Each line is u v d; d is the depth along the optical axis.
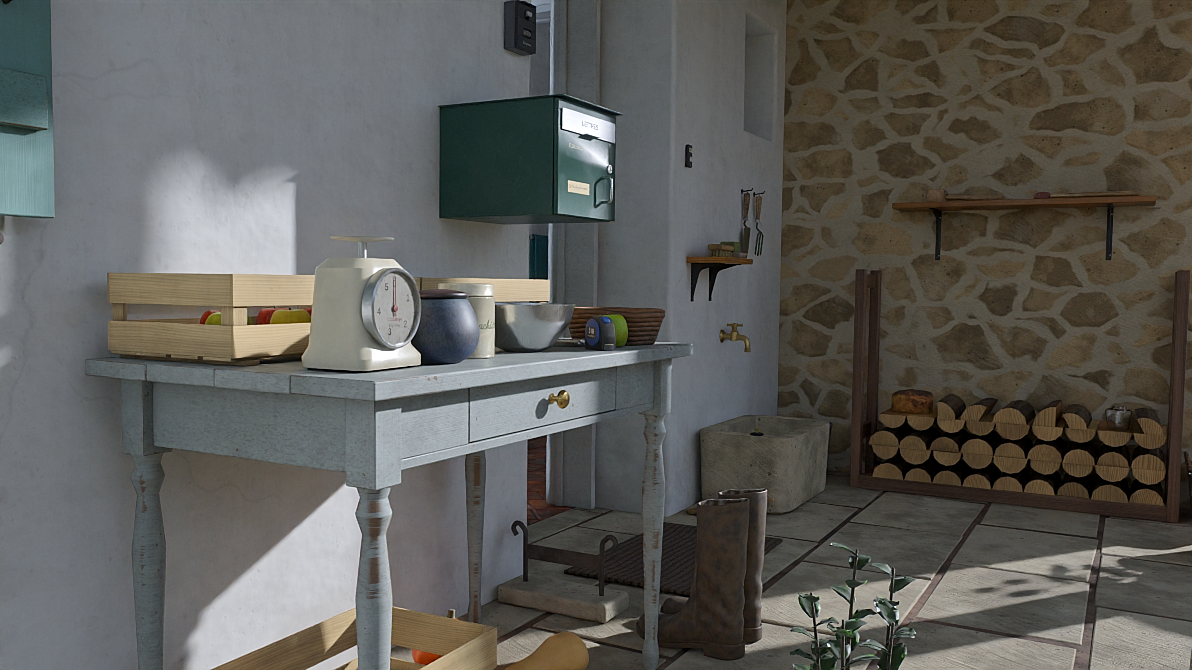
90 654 1.635
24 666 1.537
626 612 2.590
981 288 4.264
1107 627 2.521
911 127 4.375
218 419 1.514
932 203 4.136
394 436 1.372
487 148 2.320
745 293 4.295
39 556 1.552
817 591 2.784
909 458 4.094
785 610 2.615
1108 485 3.742
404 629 1.993
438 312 1.519
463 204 2.362
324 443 1.408
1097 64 4.008
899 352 4.446
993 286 4.240
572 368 1.731
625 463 3.737
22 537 1.527
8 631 1.513
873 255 4.483
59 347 1.567
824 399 4.624
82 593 1.618
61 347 1.570
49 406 1.556
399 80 2.254
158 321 1.664
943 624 2.539
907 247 4.408
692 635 2.306
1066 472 4.134
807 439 3.840
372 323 1.387
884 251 4.458
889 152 4.427
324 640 1.916
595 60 3.655
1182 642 2.421
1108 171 4.007
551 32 3.748
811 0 4.567
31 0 1.449
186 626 1.800
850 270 4.537
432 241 2.382
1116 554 3.220
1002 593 2.793
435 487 2.430
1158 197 3.925
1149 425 3.663
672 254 3.613
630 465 3.727
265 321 1.789
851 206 4.521
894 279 4.442
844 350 4.568
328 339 1.407
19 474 1.519
